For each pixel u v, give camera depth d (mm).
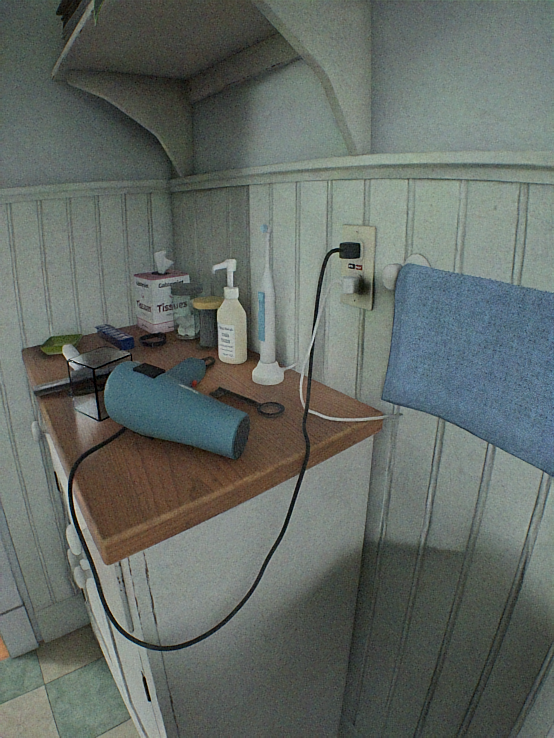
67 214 1002
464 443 561
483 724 579
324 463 619
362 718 852
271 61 732
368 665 807
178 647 492
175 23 645
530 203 432
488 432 454
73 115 957
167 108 977
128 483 488
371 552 750
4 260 926
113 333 1067
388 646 749
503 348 425
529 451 412
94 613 1072
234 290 830
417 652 688
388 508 704
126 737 945
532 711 502
